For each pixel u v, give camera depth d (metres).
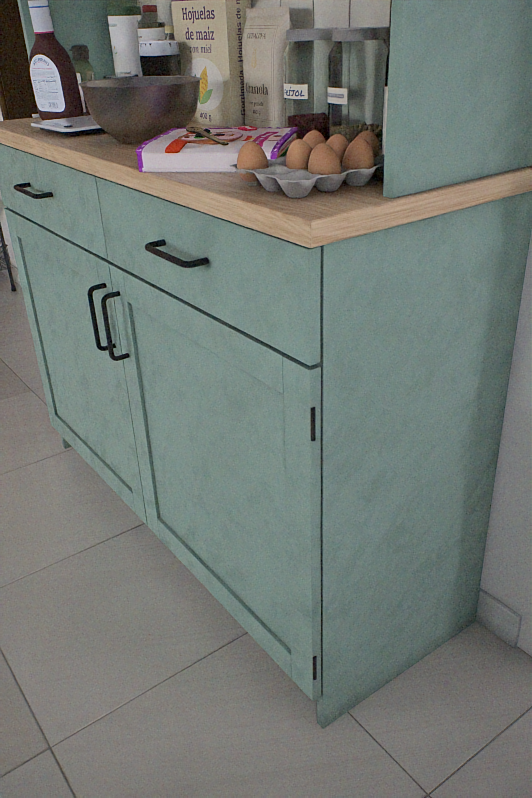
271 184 0.914
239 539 1.256
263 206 0.862
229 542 1.296
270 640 1.262
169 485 1.455
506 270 1.066
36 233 1.617
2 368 2.609
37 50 1.544
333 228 0.816
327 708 1.231
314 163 0.895
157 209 1.101
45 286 1.714
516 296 1.107
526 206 1.036
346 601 1.143
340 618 1.151
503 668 1.351
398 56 0.799
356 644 1.210
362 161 0.917
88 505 1.848
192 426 1.269
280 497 1.084
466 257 0.998
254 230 0.904
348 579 1.124
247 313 0.979
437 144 0.882
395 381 1.008
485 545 1.355
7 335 2.884
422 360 1.027
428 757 1.198
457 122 0.888
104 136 1.423
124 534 1.738
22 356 2.696
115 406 1.575
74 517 1.806
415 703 1.289
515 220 1.033
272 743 1.228
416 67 0.816
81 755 1.224
